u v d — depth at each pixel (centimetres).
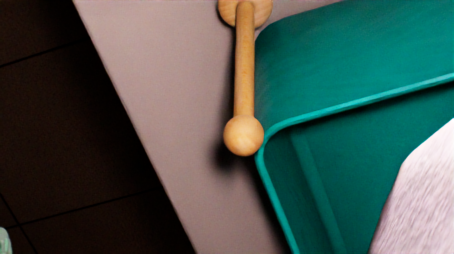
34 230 165.3
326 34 35.5
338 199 43.2
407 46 33.1
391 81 31.7
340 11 36.5
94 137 153.4
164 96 40.5
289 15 38.2
